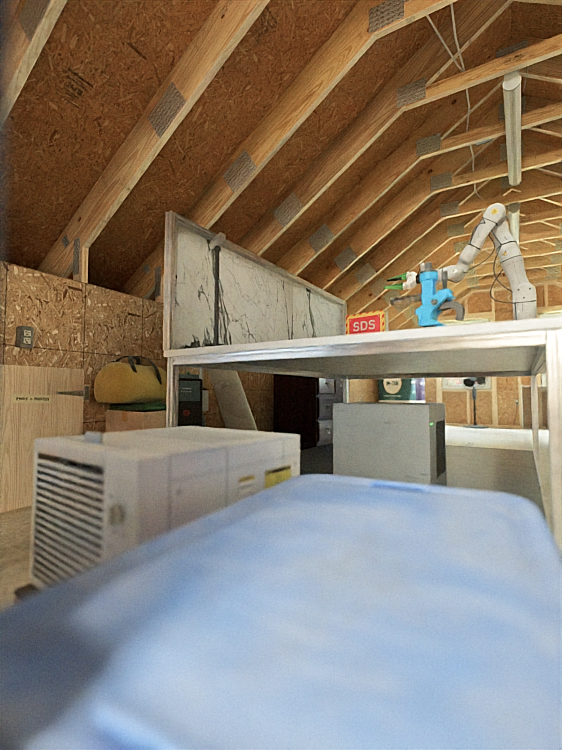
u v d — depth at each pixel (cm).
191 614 32.7
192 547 47.0
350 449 134.4
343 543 48.3
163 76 191.8
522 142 376.5
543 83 303.6
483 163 393.5
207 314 174.1
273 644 28.8
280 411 369.3
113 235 255.8
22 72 146.4
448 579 39.0
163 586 37.4
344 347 112.2
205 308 173.1
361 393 633.8
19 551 139.7
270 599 35.1
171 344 152.7
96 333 228.6
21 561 131.4
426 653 27.9
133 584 37.8
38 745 21.1
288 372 226.7
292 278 234.8
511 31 275.6
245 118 231.9
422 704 23.3
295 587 37.3
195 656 27.6
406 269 488.9
